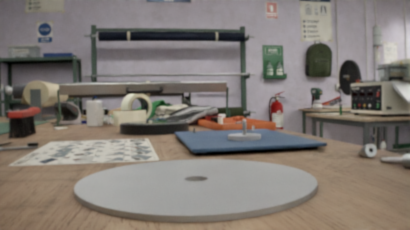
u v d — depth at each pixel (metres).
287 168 0.415
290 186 0.330
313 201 0.295
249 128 0.933
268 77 4.147
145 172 0.407
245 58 4.068
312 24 4.330
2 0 3.665
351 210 0.267
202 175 0.387
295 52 4.303
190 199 0.294
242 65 4.065
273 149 0.606
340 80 2.981
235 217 0.257
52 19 3.777
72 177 0.404
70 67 3.836
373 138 4.486
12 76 3.722
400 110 2.254
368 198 0.296
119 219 0.259
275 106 4.115
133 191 0.322
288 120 4.319
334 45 4.396
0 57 3.377
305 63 4.332
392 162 0.436
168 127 0.898
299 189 0.317
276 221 0.250
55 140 0.793
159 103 1.657
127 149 0.632
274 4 4.230
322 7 4.347
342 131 4.461
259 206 0.271
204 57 4.103
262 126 0.941
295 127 4.340
